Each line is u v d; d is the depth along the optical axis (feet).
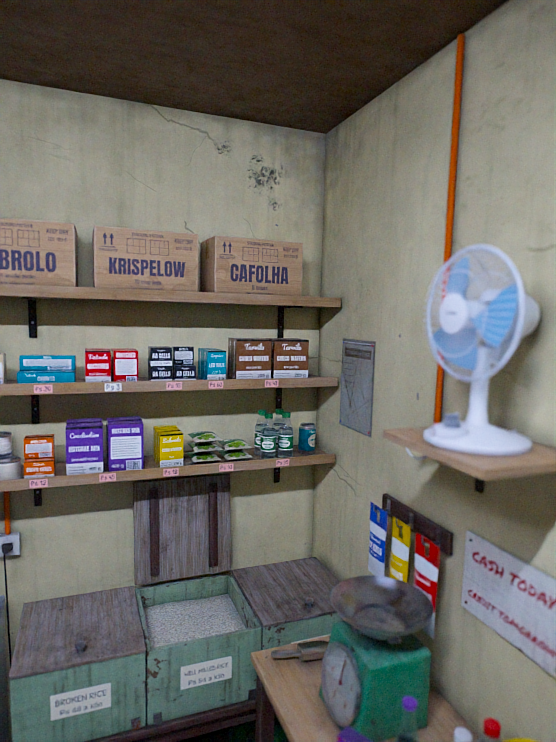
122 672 4.879
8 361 5.526
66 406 5.789
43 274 4.945
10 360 5.532
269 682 4.661
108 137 5.621
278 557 6.986
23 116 5.311
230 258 5.579
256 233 6.346
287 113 5.894
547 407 3.478
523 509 3.684
